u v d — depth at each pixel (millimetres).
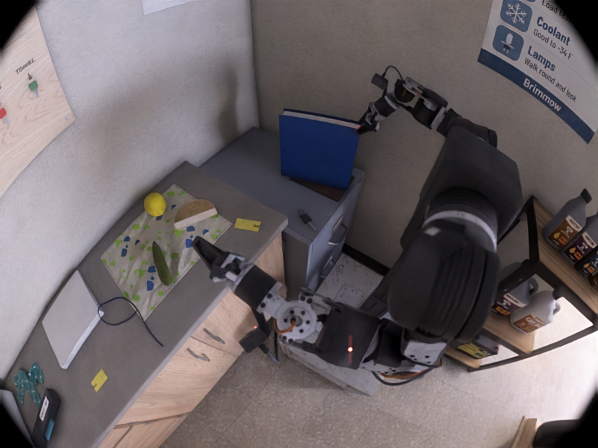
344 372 741
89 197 579
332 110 884
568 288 342
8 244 318
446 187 238
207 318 625
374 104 606
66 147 430
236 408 1000
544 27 186
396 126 769
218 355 844
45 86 268
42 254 455
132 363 460
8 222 307
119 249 658
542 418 622
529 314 599
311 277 1066
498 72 394
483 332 735
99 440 296
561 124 325
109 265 622
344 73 731
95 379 405
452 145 228
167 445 798
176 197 783
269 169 966
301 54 758
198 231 703
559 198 452
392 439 863
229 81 859
